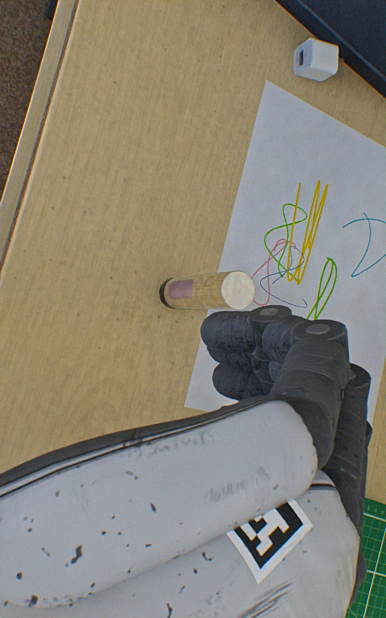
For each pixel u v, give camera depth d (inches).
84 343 16.27
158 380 17.39
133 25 16.95
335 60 19.39
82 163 16.22
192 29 17.90
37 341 15.63
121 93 16.78
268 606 5.47
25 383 15.49
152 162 17.26
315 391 6.19
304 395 6.14
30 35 50.05
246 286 14.25
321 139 20.41
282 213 19.62
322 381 6.41
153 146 17.27
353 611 21.10
